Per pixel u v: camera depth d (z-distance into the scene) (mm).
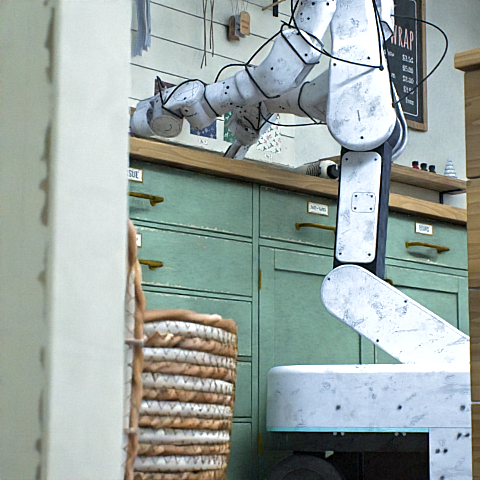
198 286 2957
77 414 444
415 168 4627
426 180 4682
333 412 2667
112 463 459
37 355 438
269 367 3099
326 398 2677
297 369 2713
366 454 2768
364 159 2938
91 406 451
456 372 2605
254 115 3374
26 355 441
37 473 430
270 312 3122
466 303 3723
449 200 4958
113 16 480
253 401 3049
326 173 3356
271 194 3168
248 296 3078
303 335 3210
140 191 2858
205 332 858
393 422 2627
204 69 4033
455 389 2600
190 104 2944
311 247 3257
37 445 432
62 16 454
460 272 3719
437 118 4957
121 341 469
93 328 455
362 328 2840
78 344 448
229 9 4144
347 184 2941
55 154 446
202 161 2958
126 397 778
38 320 440
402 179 4666
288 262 3187
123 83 482
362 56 2920
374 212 2913
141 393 788
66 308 444
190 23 4009
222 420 893
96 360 456
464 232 3752
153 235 2873
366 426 2642
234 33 4126
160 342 816
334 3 2857
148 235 2862
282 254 3174
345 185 2942
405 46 4833
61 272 443
